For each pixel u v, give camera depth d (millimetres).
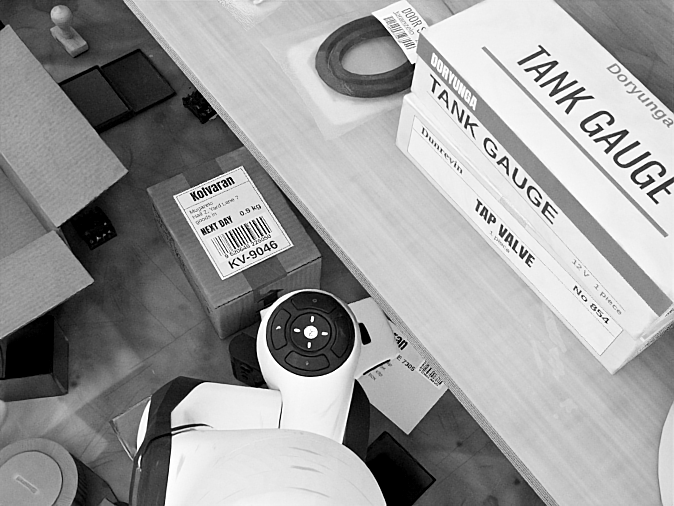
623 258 438
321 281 1123
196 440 482
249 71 624
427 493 990
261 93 615
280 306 637
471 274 548
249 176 1082
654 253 434
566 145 466
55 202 986
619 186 454
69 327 1073
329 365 618
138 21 1339
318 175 581
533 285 539
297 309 634
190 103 1232
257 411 647
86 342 1064
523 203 499
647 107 483
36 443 945
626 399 510
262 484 348
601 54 501
